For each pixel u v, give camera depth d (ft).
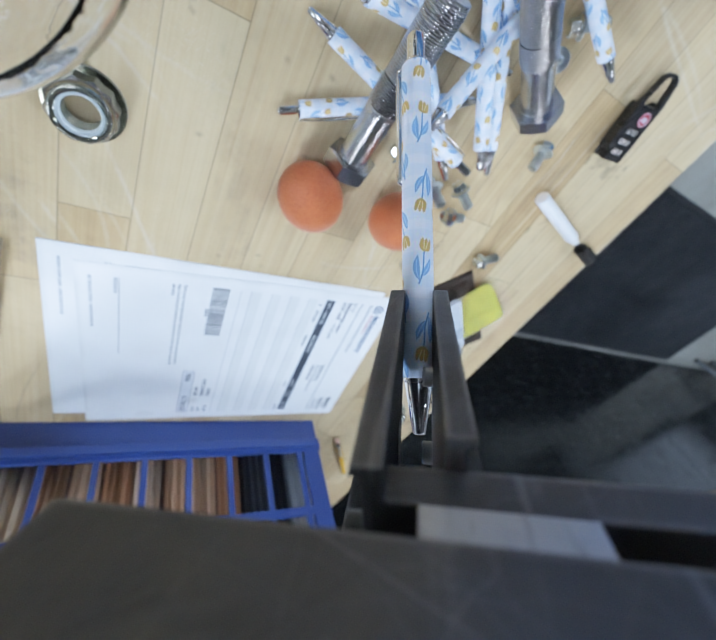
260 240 1.005
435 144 0.829
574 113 0.978
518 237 1.252
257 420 1.643
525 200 1.146
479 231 1.187
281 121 0.810
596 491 0.174
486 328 1.594
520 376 5.937
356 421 1.891
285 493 1.616
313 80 0.770
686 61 0.956
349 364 1.513
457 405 0.210
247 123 0.795
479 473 0.187
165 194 0.856
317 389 1.583
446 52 0.797
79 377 1.185
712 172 5.186
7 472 1.255
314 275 1.140
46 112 0.649
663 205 5.370
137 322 1.088
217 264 1.024
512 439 4.754
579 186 1.162
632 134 1.013
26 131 0.707
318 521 1.455
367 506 0.177
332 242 1.071
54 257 0.891
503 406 5.162
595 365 7.602
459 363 0.254
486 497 0.173
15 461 1.184
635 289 6.810
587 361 7.559
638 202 1.282
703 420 8.202
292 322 1.255
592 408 6.283
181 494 1.415
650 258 6.232
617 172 1.161
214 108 0.760
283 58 0.730
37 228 0.836
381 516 0.178
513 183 1.088
